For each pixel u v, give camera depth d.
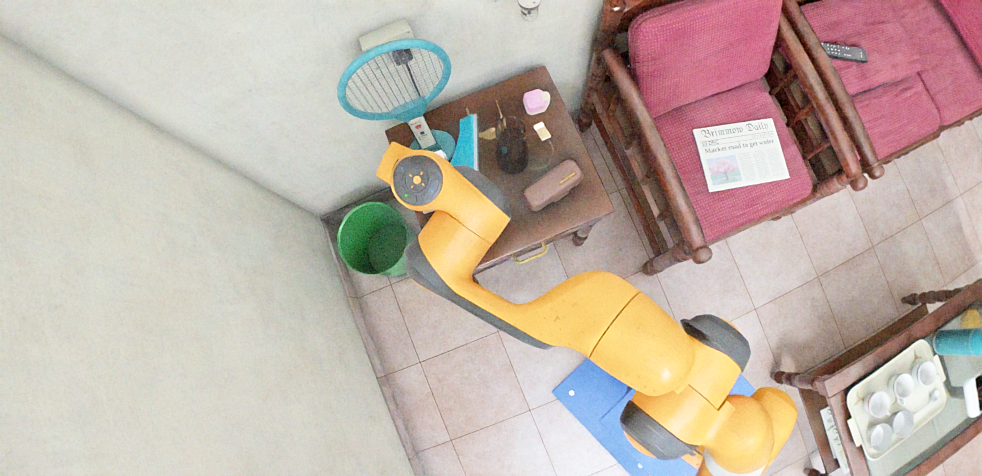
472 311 0.705
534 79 1.342
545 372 1.808
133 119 0.866
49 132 0.619
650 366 0.586
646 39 1.177
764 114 1.413
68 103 0.679
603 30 1.215
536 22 1.182
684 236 1.239
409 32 0.986
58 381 0.504
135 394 0.634
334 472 1.144
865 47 1.341
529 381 1.808
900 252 1.738
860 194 1.790
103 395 0.571
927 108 1.363
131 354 0.659
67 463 0.466
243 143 1.174
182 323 0.818
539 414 1.787
